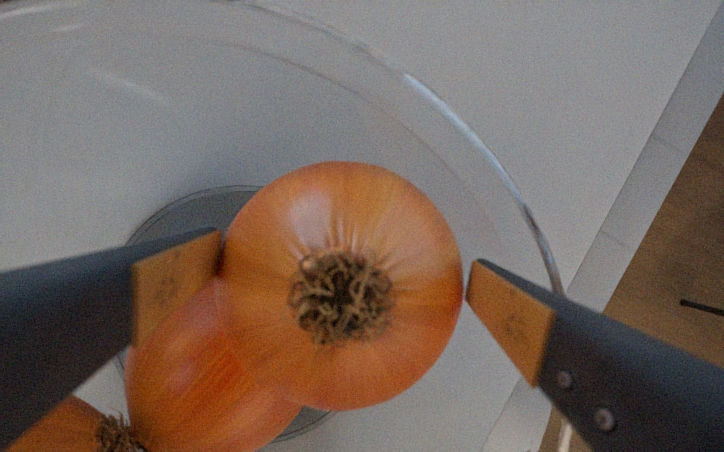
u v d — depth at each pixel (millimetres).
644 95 200
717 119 1156
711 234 1212
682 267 1220
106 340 54
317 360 79
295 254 79
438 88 190
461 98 191
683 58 198
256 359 86
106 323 53
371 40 183
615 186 206
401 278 79
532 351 66
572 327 58
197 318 127
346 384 83
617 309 1221
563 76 194
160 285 66
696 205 1192
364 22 182
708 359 1280
